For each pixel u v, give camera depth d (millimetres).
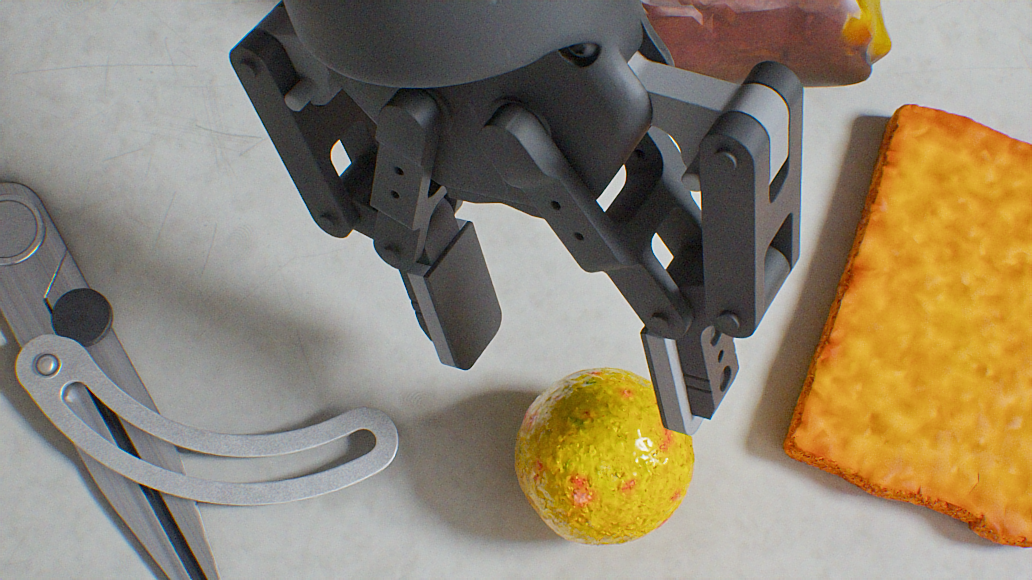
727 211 321
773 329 476
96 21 486
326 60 314
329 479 446
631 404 420
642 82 322
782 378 472
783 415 469
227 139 479
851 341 462
